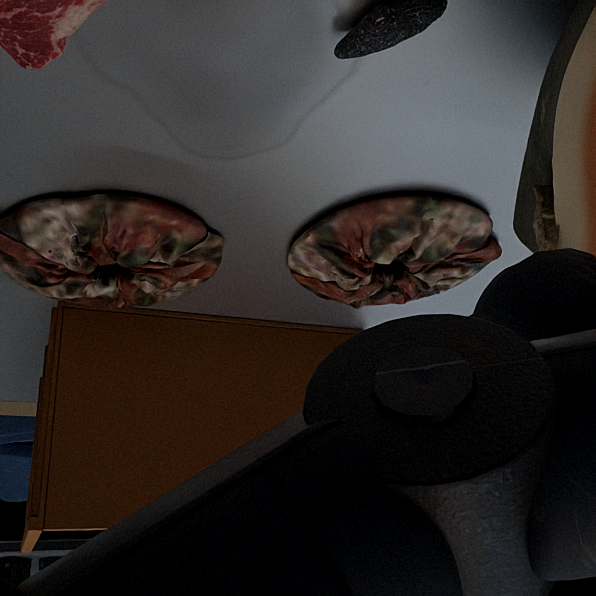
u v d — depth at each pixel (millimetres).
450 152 279
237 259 356
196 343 412
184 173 282
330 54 224
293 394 423
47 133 254
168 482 374
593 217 162
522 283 70
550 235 168
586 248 165
